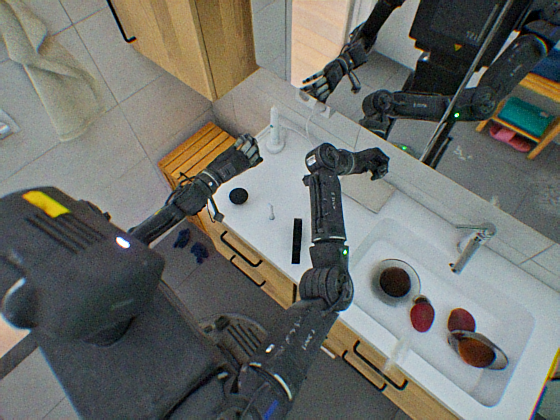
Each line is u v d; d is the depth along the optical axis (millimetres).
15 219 326
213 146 1570
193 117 1586
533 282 991
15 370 1631
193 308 1780
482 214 970
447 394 851
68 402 1570
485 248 1041
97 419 421
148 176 1580
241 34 944
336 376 1634
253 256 1147
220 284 1843
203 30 834
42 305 287
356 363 1231
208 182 859
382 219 1095
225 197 1118
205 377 481
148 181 1600
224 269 1883
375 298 1079
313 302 623
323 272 664
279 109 1283
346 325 957
